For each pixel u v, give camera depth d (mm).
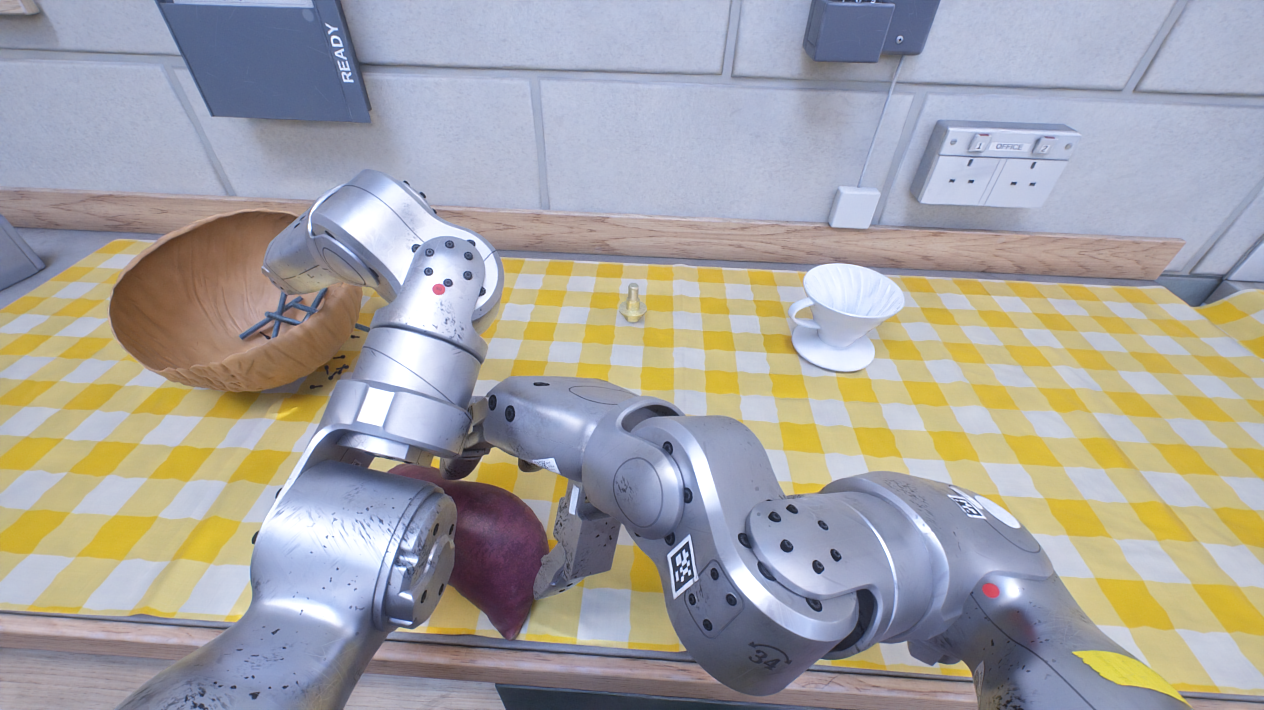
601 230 706
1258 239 675
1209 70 555
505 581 322
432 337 249
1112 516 426
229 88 577
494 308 281
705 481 181
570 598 366
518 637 346
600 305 637
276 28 534
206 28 538
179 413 491
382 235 256
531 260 714
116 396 506
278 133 661
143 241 733
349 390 235
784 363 562
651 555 198
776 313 632
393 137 656
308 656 184
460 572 321
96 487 428
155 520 406
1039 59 558
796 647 154
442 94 618
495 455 460
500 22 565
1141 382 550
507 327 600
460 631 347
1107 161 624
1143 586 381
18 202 730
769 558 160
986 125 585
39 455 451
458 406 255
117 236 745
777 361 564
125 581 370
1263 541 411
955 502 231
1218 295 718
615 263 712
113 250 713
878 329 611
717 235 701
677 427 194
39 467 442
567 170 670
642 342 585
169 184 716
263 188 713
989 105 591
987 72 569
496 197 702
